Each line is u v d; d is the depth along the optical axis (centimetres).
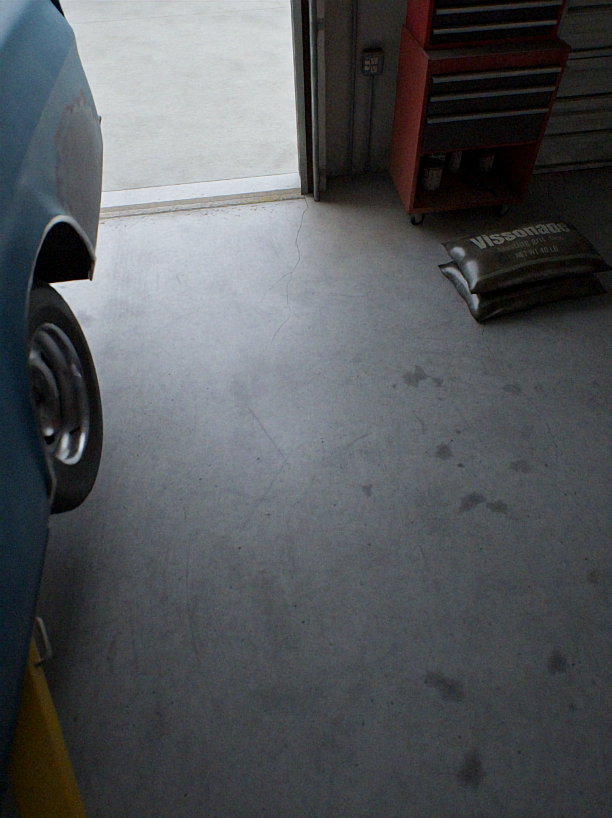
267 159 339.4
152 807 136.5
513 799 135.7
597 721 145.7
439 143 250.3
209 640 161.1
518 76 231.8
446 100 235.3
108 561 177.3
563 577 170.3
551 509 185.0
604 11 258.7
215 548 179.2
